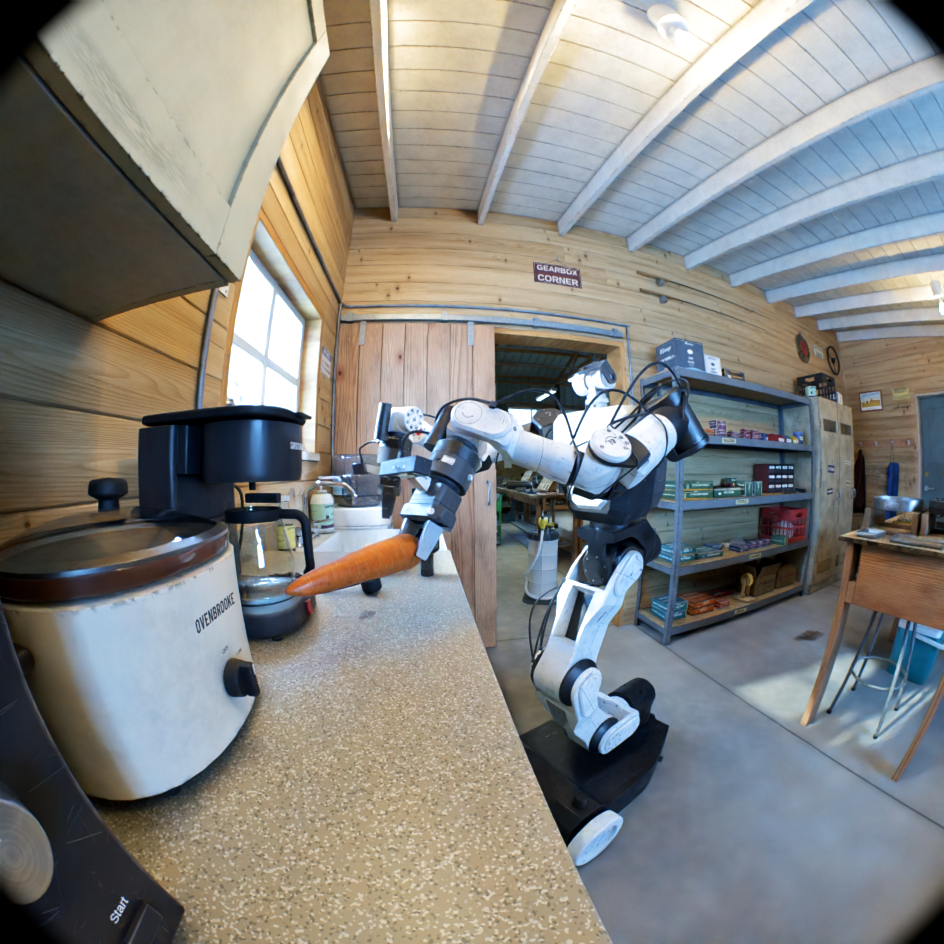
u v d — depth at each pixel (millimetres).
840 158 612
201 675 190
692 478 2414
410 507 599
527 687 1683
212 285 319
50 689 78
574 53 661
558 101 972
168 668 160
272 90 231
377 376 1978
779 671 1368
